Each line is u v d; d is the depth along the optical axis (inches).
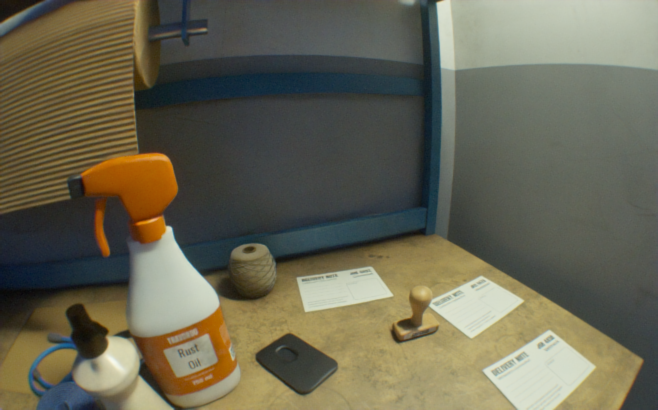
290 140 21.63
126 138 9.71
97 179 6.64
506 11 17.18
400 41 22.31
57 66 7.35
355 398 10.65
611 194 12.53
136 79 10.41
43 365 8.76
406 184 26.53
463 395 9.98
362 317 16.17
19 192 7.84
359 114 22.98
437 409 9.54
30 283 14.35
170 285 8.58
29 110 7.22
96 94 8.62
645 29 6.84
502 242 22.93
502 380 10.16
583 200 14.82
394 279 19.97
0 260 13.53
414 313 14.00
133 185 7.49
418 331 13.87
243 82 18.34
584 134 13.97
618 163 11.71
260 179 21.65
